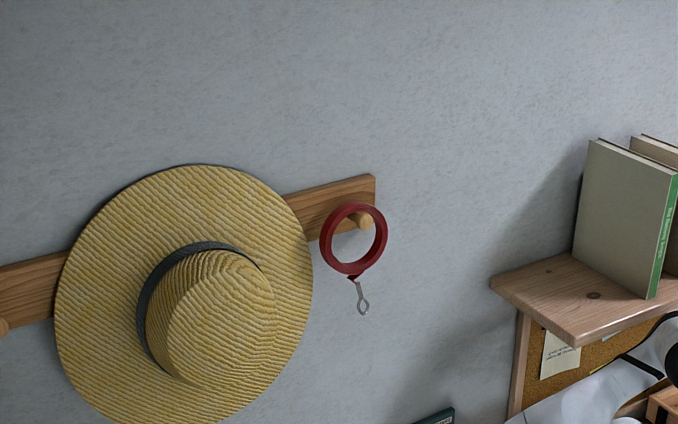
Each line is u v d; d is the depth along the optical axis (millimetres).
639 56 1442
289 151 1143
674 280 1471
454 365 1528
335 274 1282
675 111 1557
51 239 1016
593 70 1397
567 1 1302
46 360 1081
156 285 1026
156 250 1048
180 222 1059
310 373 1341
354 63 1140
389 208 1285
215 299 1001
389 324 1392
